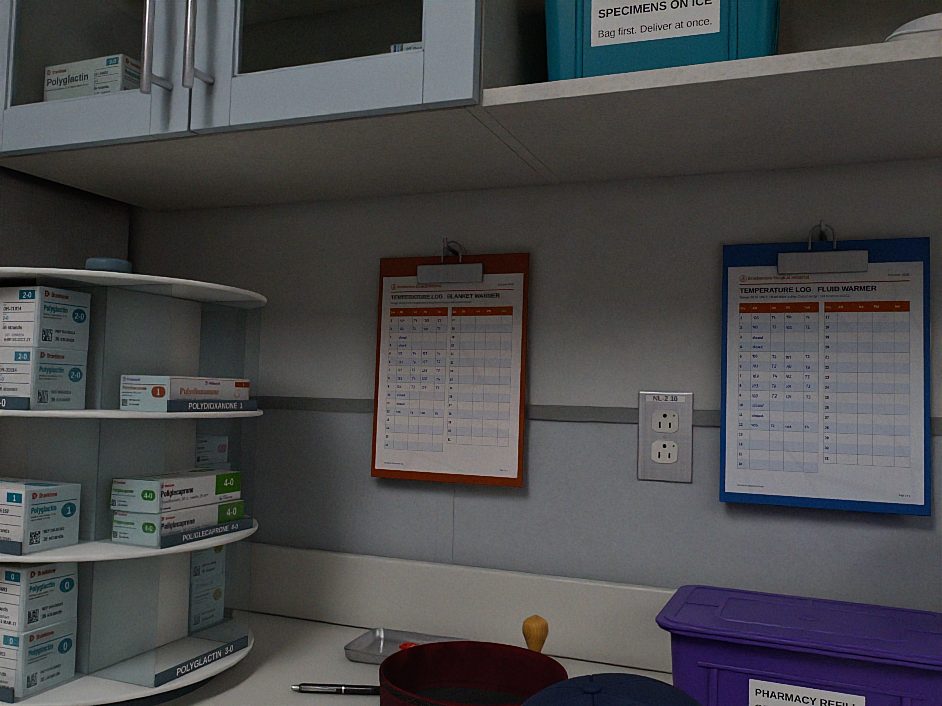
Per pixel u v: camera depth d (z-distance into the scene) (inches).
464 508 45.58
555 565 43.53
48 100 44.23
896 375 37.44
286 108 35.28
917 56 27.19
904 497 36.94
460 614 44.03
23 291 32.51
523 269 44.40
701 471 41.09
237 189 47.71
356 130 36.25
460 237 46.62
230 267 52.32
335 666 39.68
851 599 38.32
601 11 34.01
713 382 41.15
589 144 37.37
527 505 44.27
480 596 43.67
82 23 47.96
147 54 36.11
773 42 32.34
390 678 33.77
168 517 34.15
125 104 38.61
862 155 37.92
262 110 35.73
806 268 38.87
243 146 39.13
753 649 30.77
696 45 32.76
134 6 49.99
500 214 45.81
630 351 42.75
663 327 42.20
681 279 42.01
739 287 40.24
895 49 27.44
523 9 37.71
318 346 49.63
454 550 45.66
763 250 39.98
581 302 43.85
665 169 41.13
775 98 31.06
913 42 27.25
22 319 32.45
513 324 44.35
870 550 38.14
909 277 37.56
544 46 40.88
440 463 45.26
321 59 50.08
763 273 39.88
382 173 43.33
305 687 35.96
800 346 39.02
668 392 41.80
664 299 42.26
